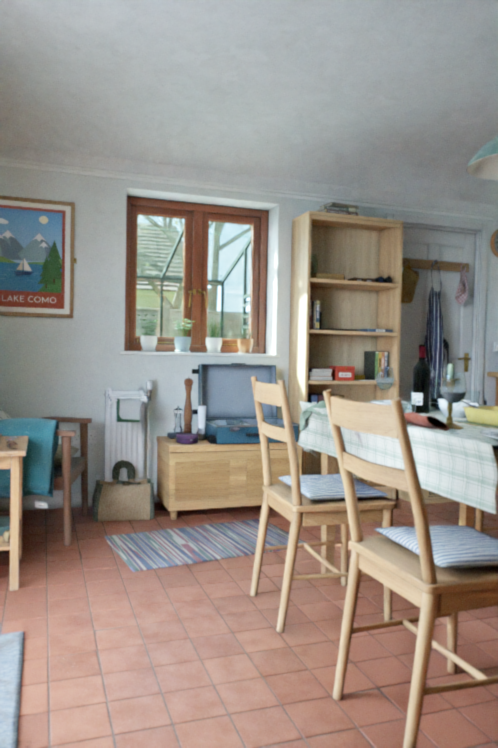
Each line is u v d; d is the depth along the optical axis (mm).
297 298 4149
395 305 4261
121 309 3906
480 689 1817
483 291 4795
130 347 4127
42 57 2891
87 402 3857
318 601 2447
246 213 4365
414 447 1950
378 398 4463
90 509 3808
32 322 3735
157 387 3998
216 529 3403
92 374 3861
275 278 4271
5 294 3670
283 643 2082
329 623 2246
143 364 3963
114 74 3051
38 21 2576
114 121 3578
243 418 4044
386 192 4500
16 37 2711
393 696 1769
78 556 2927
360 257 4430
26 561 2842
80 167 3775
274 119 3588
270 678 1854
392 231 4308
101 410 3887
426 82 3068
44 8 2478
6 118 3479
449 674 1901
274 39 2683
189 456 3605
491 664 1968
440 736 1586
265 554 3013
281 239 4244
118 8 2466
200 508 3637
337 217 4056
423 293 4692
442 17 2483
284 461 3800
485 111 3410
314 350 4336
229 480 3690
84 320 3834
